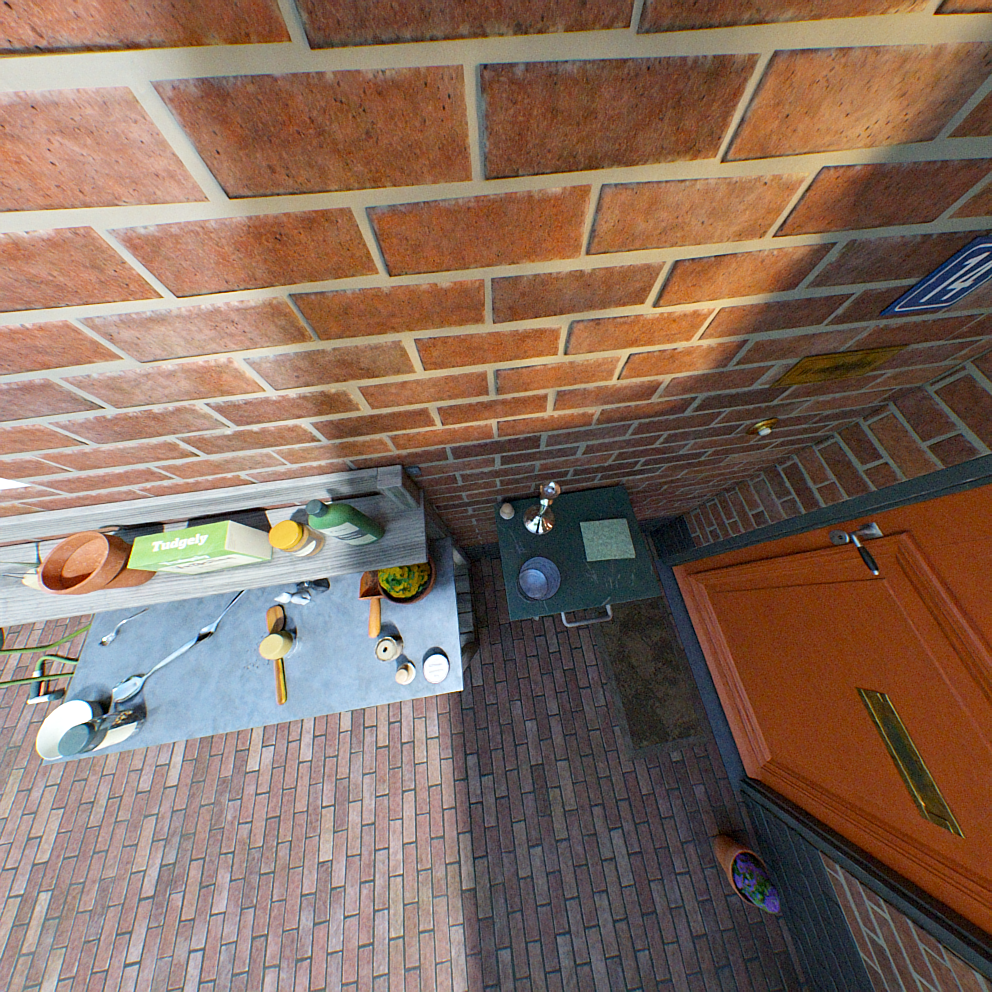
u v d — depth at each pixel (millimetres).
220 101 187
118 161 204
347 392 429
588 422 599
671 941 1258
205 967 1228
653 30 188
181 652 898
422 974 1222
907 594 812
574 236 288
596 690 1604
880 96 231
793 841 1180
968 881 761
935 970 792
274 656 840
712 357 478
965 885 764
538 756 1495
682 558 1652
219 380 376
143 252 249
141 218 232
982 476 614
